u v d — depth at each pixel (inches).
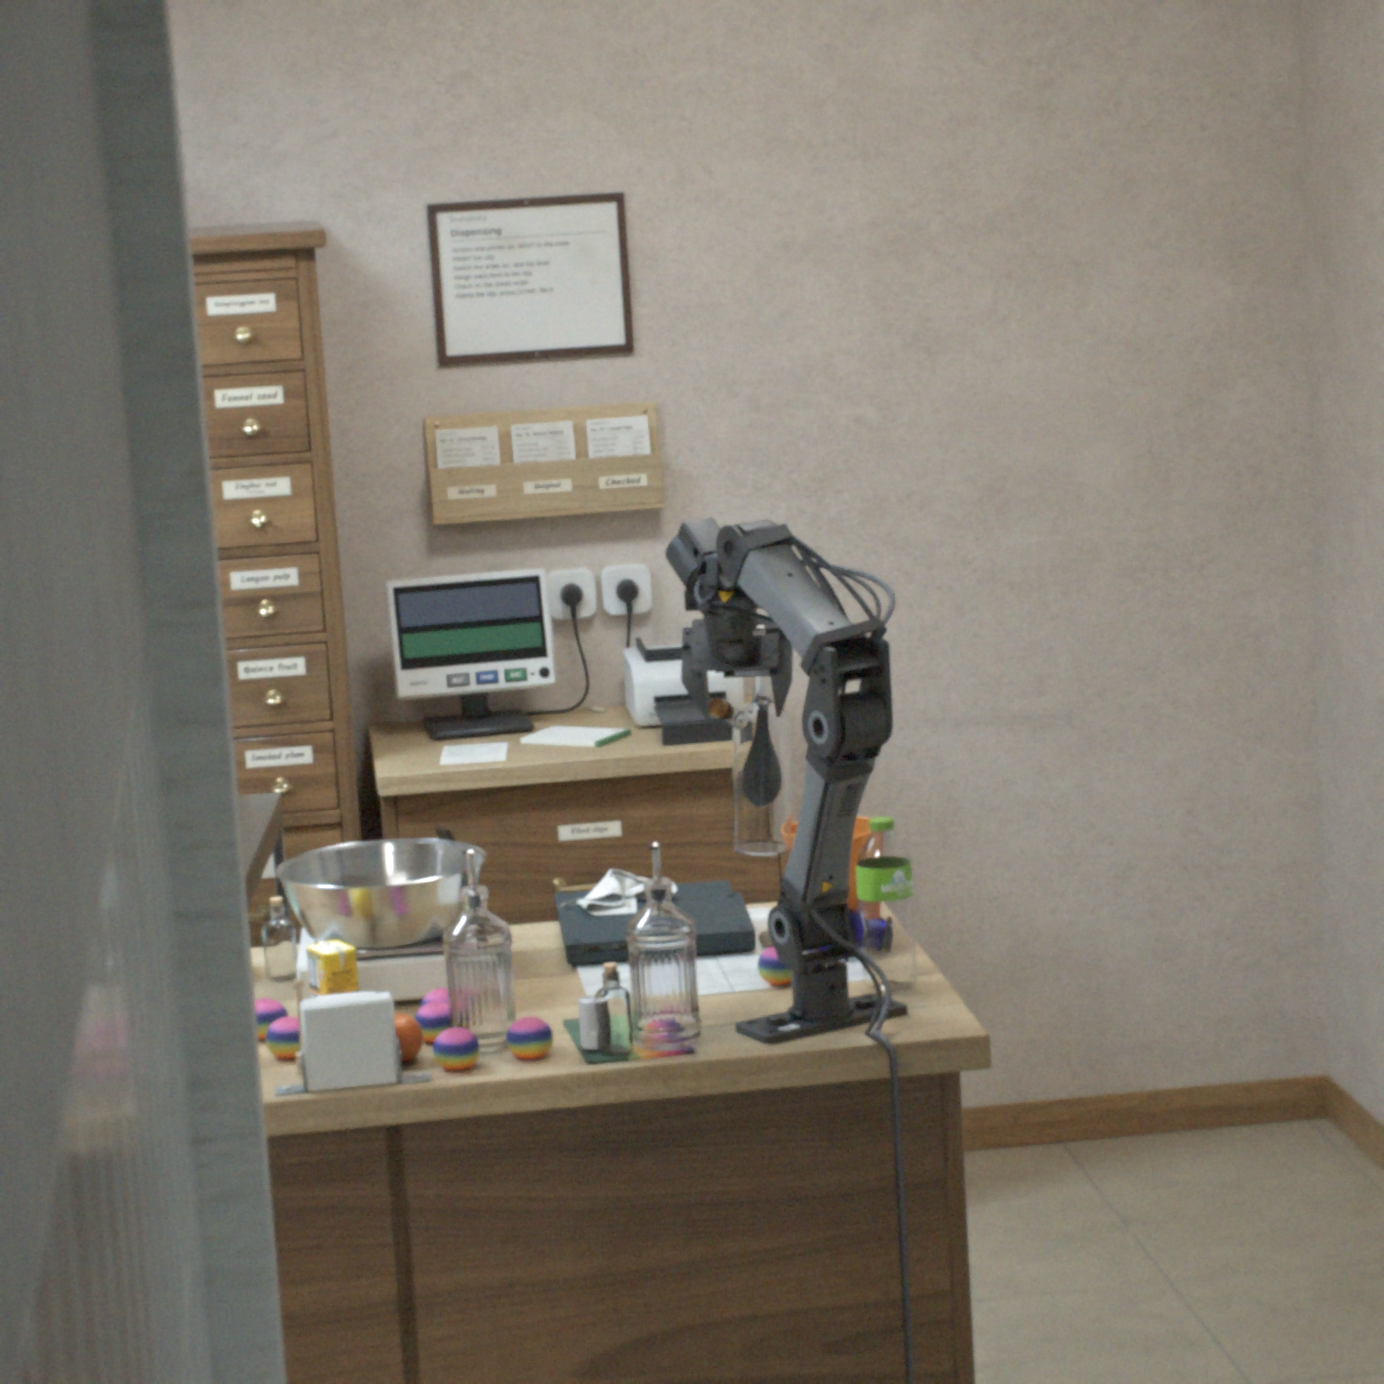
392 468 233.15
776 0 231.26
